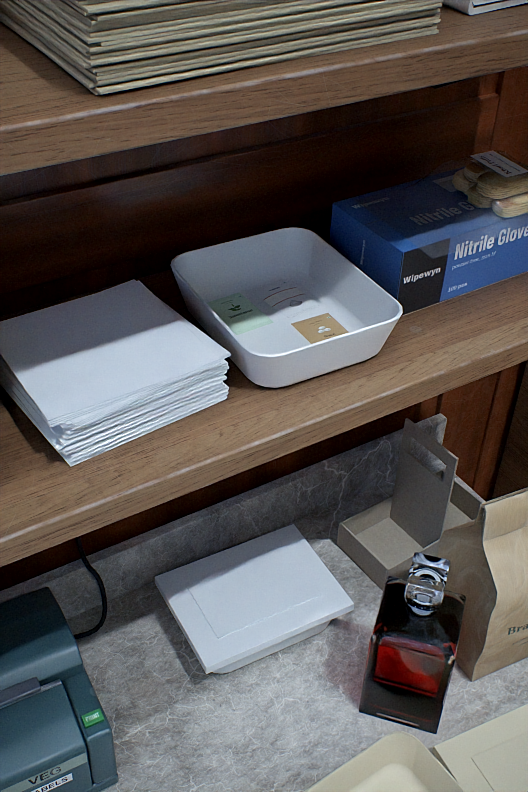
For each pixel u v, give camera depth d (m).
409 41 0.637
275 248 0.946
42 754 0.903
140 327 0.806
